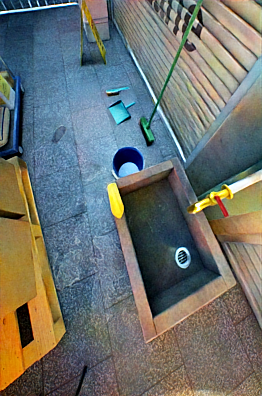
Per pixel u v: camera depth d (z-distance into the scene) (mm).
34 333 804
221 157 897
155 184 1046
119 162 1361
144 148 1543
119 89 1811
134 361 872
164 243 886
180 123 1376
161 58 1428
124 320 953
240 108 693
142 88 1939
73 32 2451
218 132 869
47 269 1030
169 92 1427
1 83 1354
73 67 2049
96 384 822
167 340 922
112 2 2458
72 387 811
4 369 737
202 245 792
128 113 1716
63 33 2421
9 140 1305
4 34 2323
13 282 748
